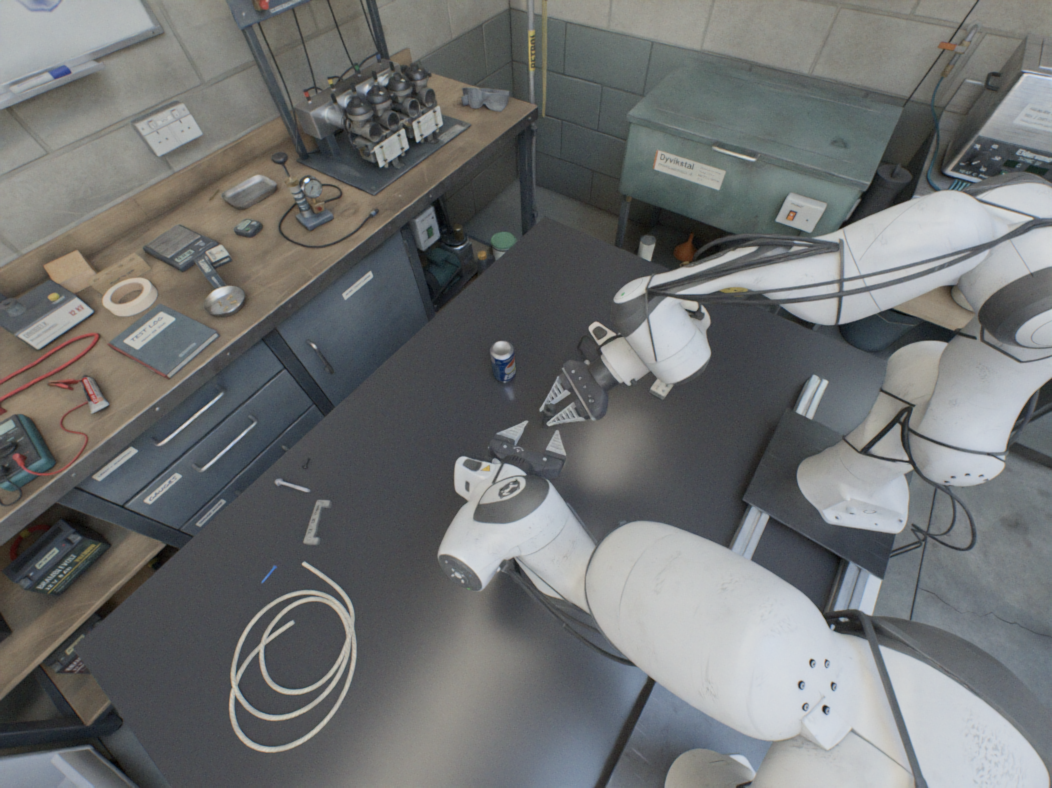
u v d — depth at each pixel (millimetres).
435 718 839
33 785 1168
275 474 1113
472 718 838
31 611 1147
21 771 1126
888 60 1626
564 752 808
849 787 233
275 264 1249
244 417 1268
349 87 1458
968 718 243
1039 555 1641
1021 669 1453
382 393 1237
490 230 2710
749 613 266
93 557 1200
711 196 1648
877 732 246
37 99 1094
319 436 1168
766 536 1007
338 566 991
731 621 267
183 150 1387
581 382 835
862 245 501
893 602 1567
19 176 1127
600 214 2771
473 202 2724
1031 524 1701
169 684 877
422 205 1429
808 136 1492
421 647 903
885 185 1397
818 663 257
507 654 893
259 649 903
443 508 1057
